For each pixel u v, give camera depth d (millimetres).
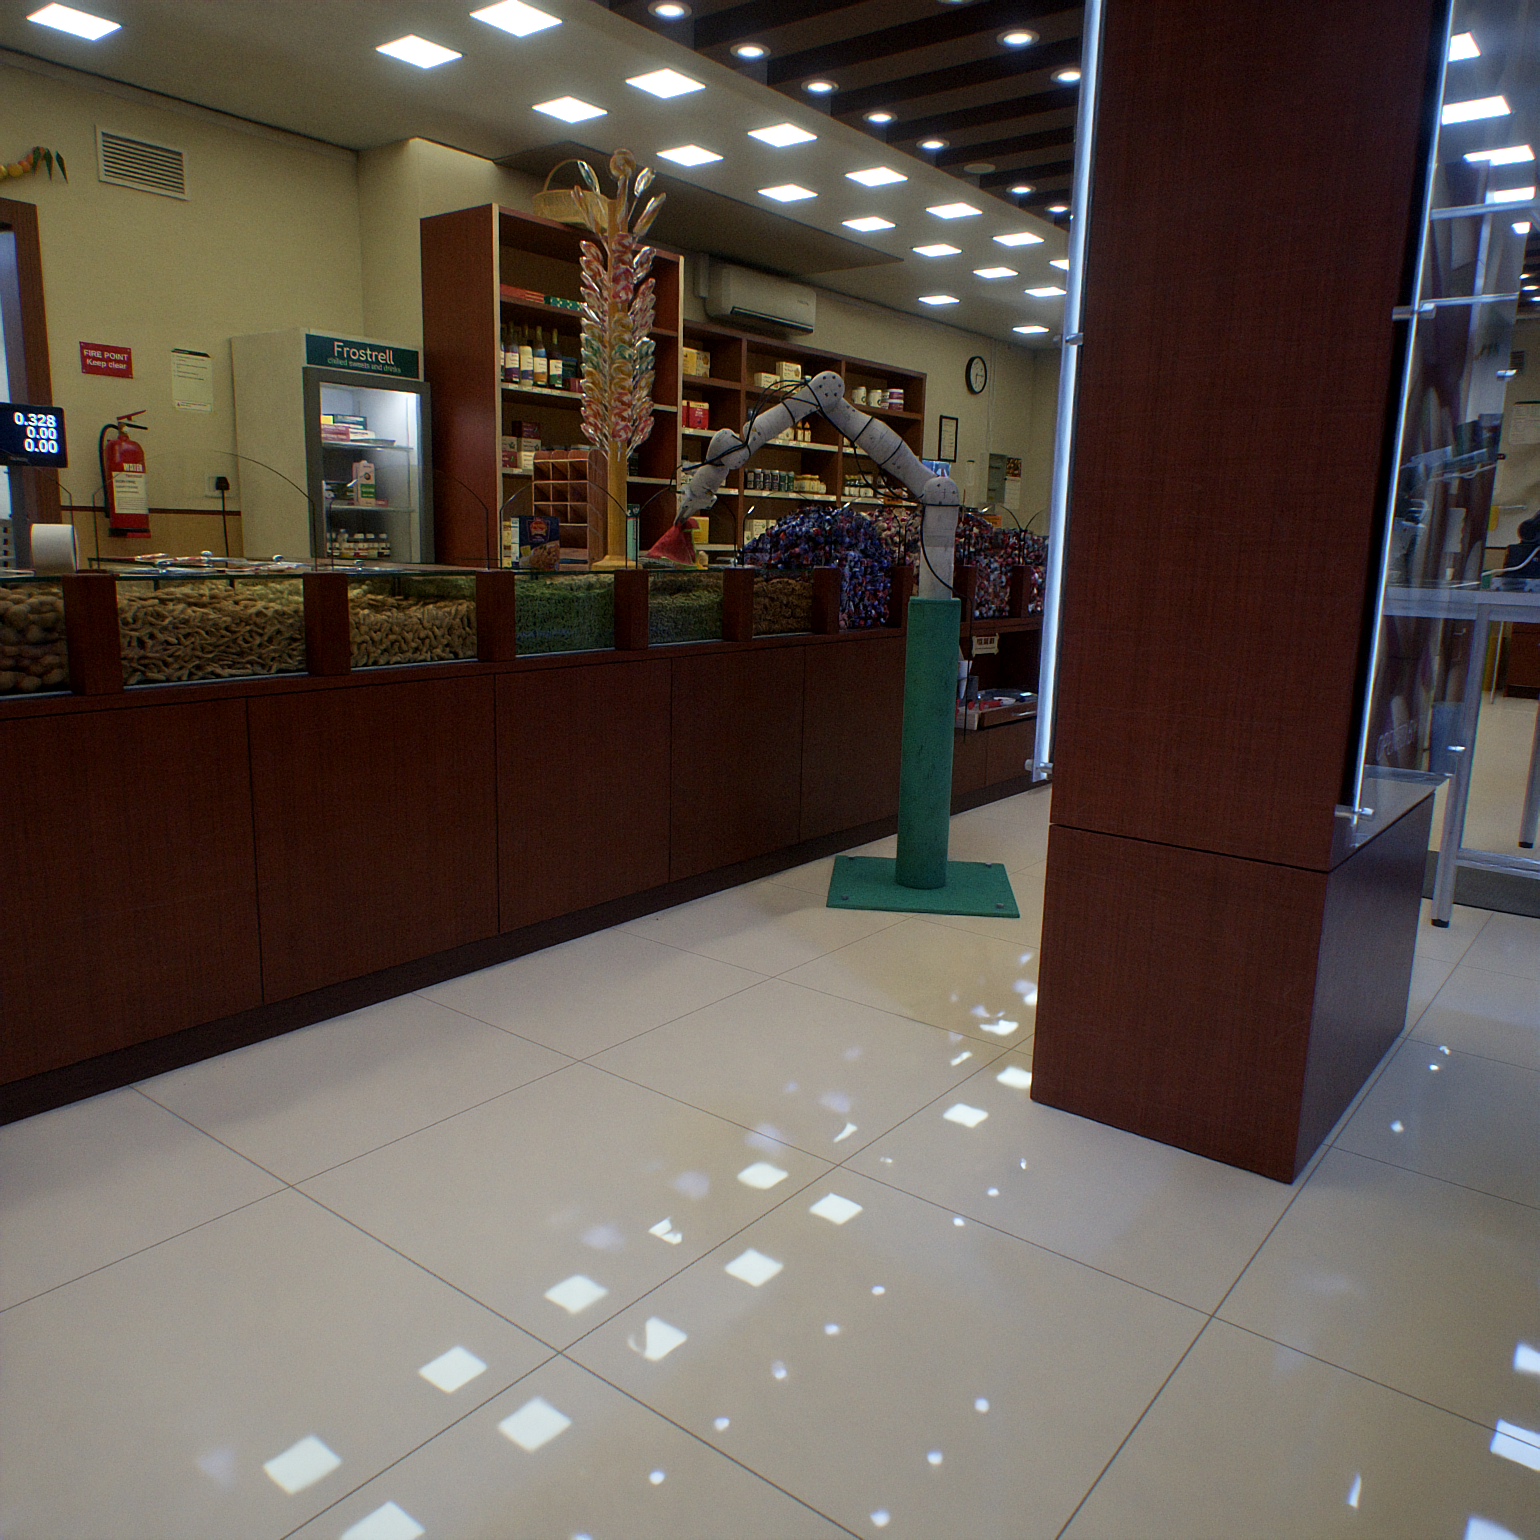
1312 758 1854
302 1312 1586
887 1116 2162
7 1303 1589
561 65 4531
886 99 4492
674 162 5660
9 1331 1534
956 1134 2104
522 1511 1275
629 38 3947
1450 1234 1836
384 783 2525
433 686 2588
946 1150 2048
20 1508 1262
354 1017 2534
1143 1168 2006
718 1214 1838
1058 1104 2201
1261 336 1819
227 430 5358
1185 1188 1947
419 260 5492
